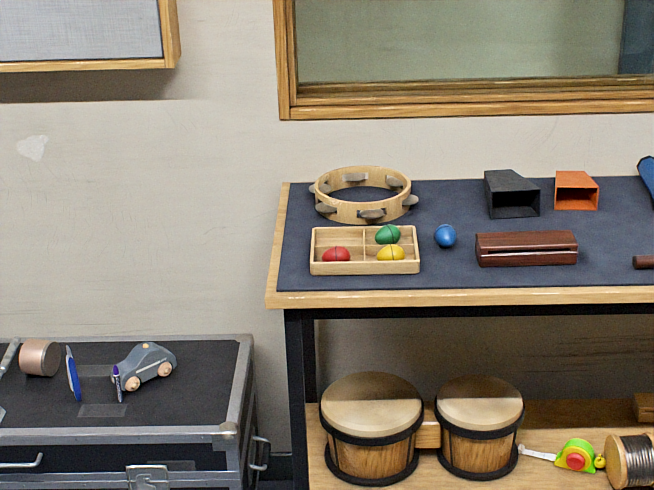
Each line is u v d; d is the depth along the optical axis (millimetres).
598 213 2053
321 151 2247
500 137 2225
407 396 2194
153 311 2443
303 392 1925
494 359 2490
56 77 2179
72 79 2181
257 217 2324
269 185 2287
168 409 2148
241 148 2247
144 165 2270
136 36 2041
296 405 1939
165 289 2415
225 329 2463
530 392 2533
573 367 2497
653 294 1781
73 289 2419
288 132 2228
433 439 2213
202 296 2422
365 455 2144
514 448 2256
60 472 2125
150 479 2125
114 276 2401
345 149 2244
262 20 2116
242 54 2150
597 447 2275
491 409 2143
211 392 2199
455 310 1845
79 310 2445
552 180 2207
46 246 2367
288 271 1871
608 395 2533
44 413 2149
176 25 2096
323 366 2507
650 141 2224
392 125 2217
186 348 2360
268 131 2228
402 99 2201
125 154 2258
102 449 2095
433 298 1792
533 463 2233
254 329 2462
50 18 2027
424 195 2157
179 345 2372
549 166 2255
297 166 2265
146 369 2215
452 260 1890
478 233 1892
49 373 2255
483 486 2170
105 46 2051
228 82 2178
